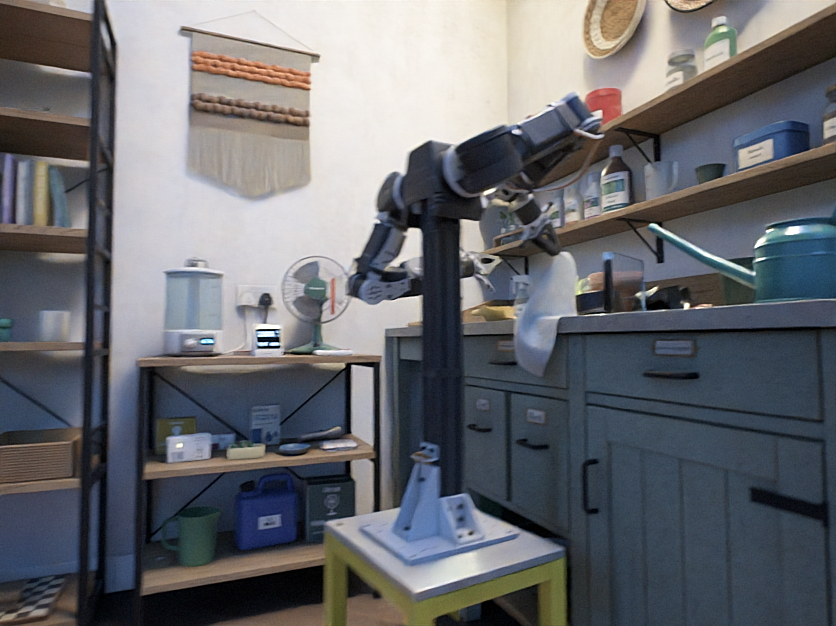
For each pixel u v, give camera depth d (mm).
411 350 2057
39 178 1510
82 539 1468
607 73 1911
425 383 1064
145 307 1893
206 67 1986
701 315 838
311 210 2140
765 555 776
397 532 1009
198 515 1732
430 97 2370
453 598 836
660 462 952
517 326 1227
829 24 1097
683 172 1607
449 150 978
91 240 1509
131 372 1866
